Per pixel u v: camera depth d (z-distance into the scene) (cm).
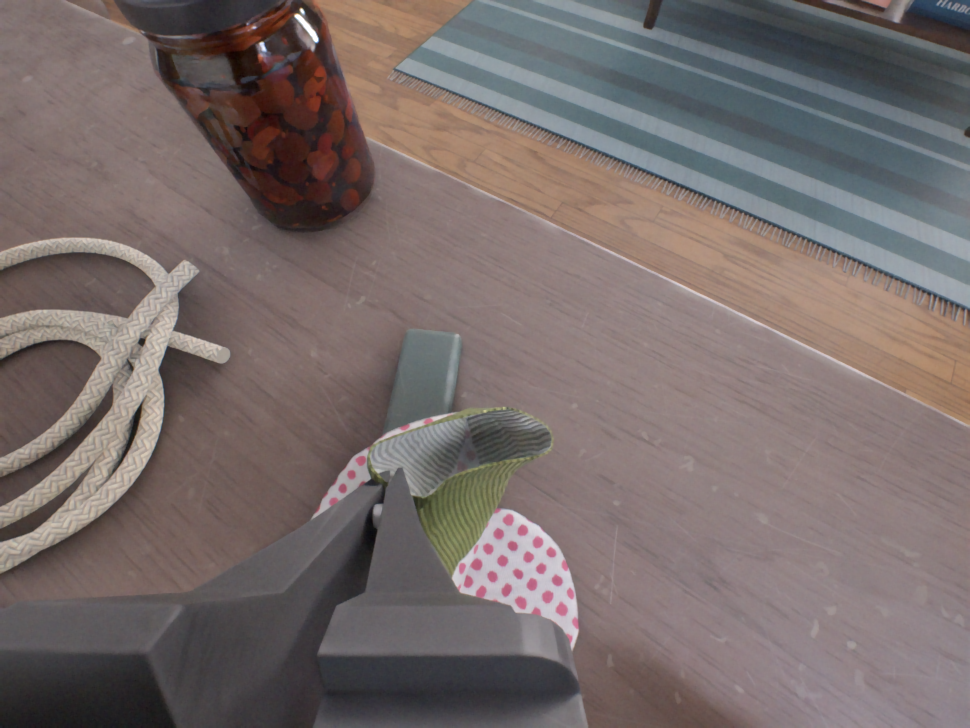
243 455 17.4
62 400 18.7
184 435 17.9
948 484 16.0
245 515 16.4
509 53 111.5
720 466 16.6
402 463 12.8
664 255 83.5
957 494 15.8
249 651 5.7
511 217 22.2
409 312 20.0
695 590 14.8
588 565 15.3
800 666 13.8
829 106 99.3
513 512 16.0
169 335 18.6
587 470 16.7
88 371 19.3
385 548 7.8
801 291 79.1
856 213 85.6
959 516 15.5
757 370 18.2
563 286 20.3
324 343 19.4
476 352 19.0
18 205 23.9
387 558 7.4
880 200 86.8
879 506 15.7
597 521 15.9
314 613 7.5
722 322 19.2
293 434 17.7
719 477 16.4
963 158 91.2
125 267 21.7
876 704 13.3
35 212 23.7
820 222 84.9
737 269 81.5
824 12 115.6
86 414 17.5
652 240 85.1
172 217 23.0
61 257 22.2
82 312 19.7
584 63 108.7
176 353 19.5
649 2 109.1
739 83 103.6
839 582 14.8
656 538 15.6
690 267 82.1
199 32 12.9
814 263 81.6
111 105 27.4
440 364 17.4
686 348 18.7
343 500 9.8
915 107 98.4
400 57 113.5
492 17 118.9
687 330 19.1
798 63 106.3
